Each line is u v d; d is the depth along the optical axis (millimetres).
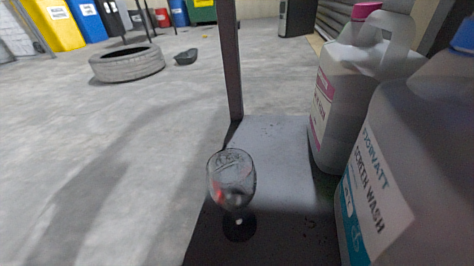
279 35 2453
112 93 1393
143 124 988
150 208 577
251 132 519
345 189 272
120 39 3746
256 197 354
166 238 499
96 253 485
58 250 500
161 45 2785
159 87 1400
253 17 4420
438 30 359
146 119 1028
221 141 809
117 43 3357
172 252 470
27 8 2789
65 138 949
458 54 156
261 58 1754
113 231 528
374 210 181
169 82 1467
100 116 1109
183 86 1370
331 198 337
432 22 373
